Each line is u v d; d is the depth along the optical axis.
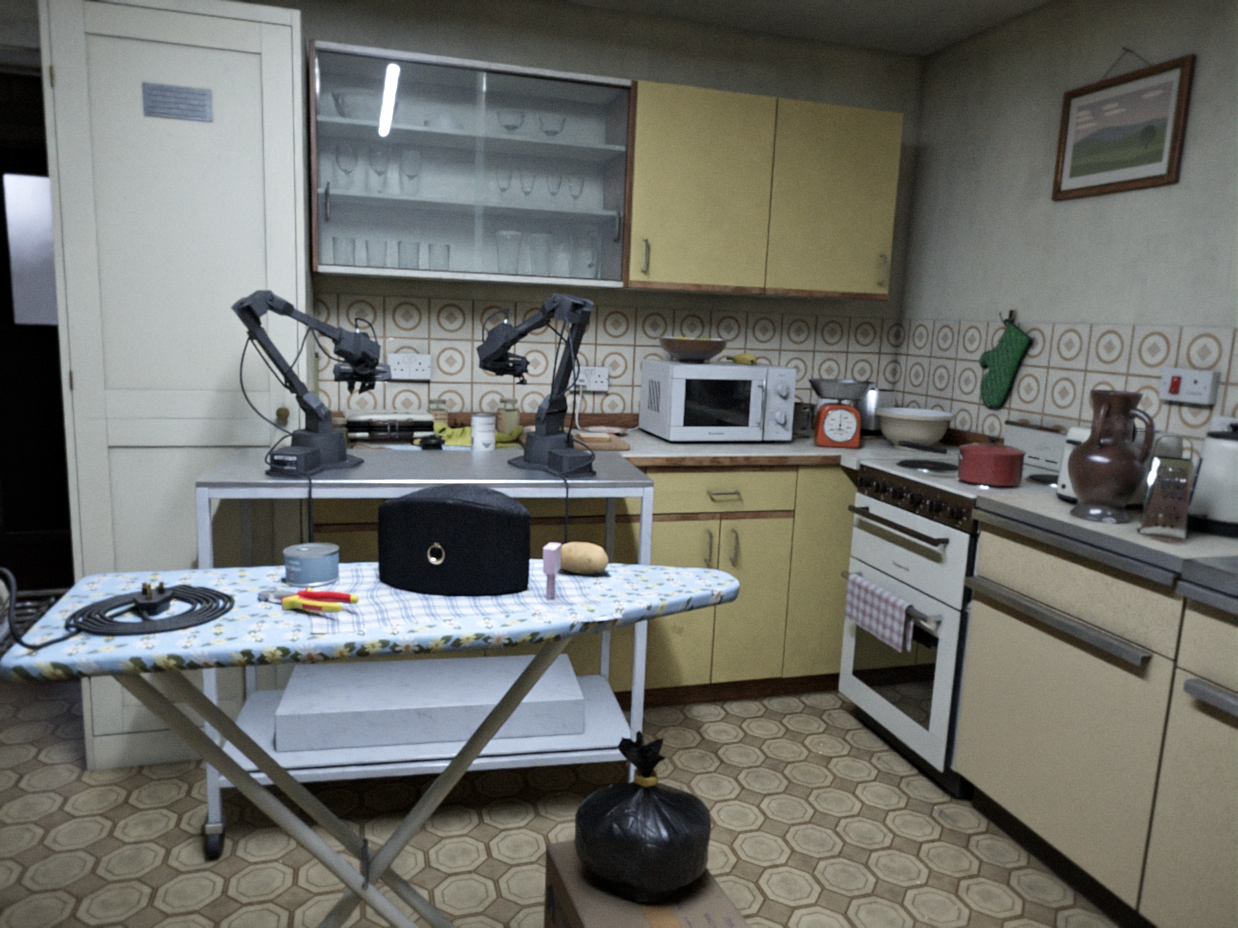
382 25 2.825
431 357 3.042
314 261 2.609
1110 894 1.983
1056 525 2.001
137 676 1.209
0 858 2.034
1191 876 1.704
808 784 2.510
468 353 3.077
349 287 2.931
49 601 1.308
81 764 2.455
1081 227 2.670
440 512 1.321
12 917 1.844
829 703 3.053
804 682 3.122
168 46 2.194
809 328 3.447
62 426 4.749
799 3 2.897
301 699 2.205
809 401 3.502
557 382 2.241
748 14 3.021
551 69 3.001
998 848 2.237
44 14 2.103
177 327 2.307
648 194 2.850
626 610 1.324
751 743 2.740
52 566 4.218
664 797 1.548
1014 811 2.165
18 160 4.480
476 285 3.051
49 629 1.149
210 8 2.200
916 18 2.992
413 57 2.593
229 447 2.395
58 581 4.003
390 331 2.988
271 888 1.969
